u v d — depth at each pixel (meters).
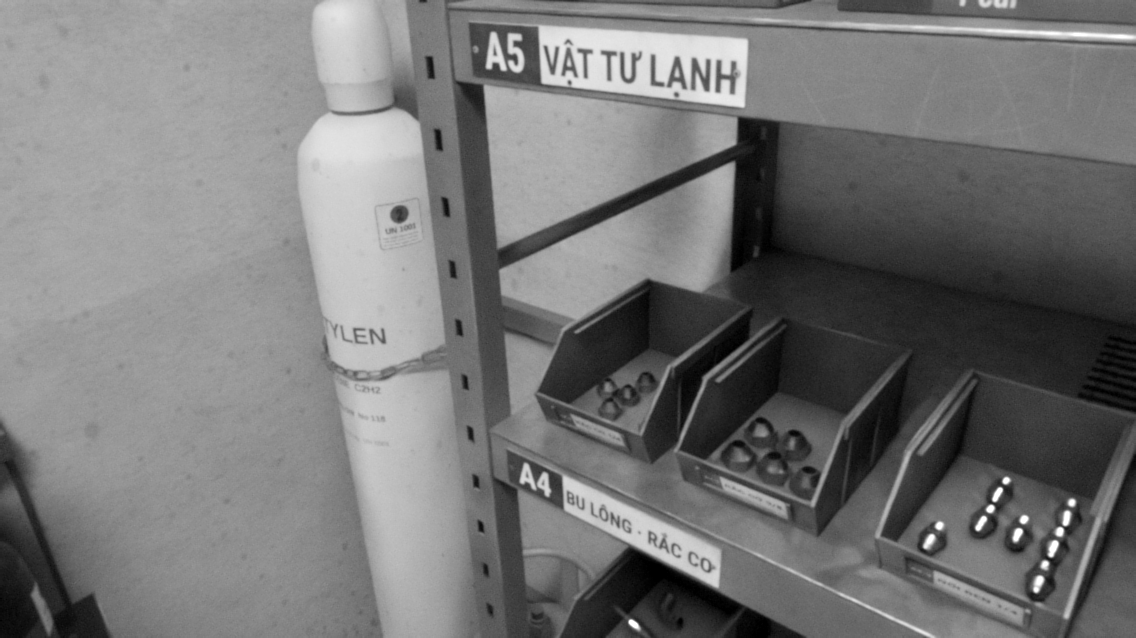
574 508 0.642
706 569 0.571
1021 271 0.856
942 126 0.369
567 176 1.212
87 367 1.161
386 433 1.337
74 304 1.127
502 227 1.343
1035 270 0.847
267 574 1.501
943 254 0.901
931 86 0.366
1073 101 0.334
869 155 0.914
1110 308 0.816
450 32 0.545
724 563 0.560
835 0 0.465
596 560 1.506
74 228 1.102
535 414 0.697
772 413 0.677
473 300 0.628
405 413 1.323
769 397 0.696
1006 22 0.359
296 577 1.556
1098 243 0.802
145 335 1.214
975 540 0.535
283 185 1.328
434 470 1.388
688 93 0.444
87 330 1.148
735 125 1.006
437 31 0.547
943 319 0.826
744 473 0.607
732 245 1.022
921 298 0.871
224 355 1.322
